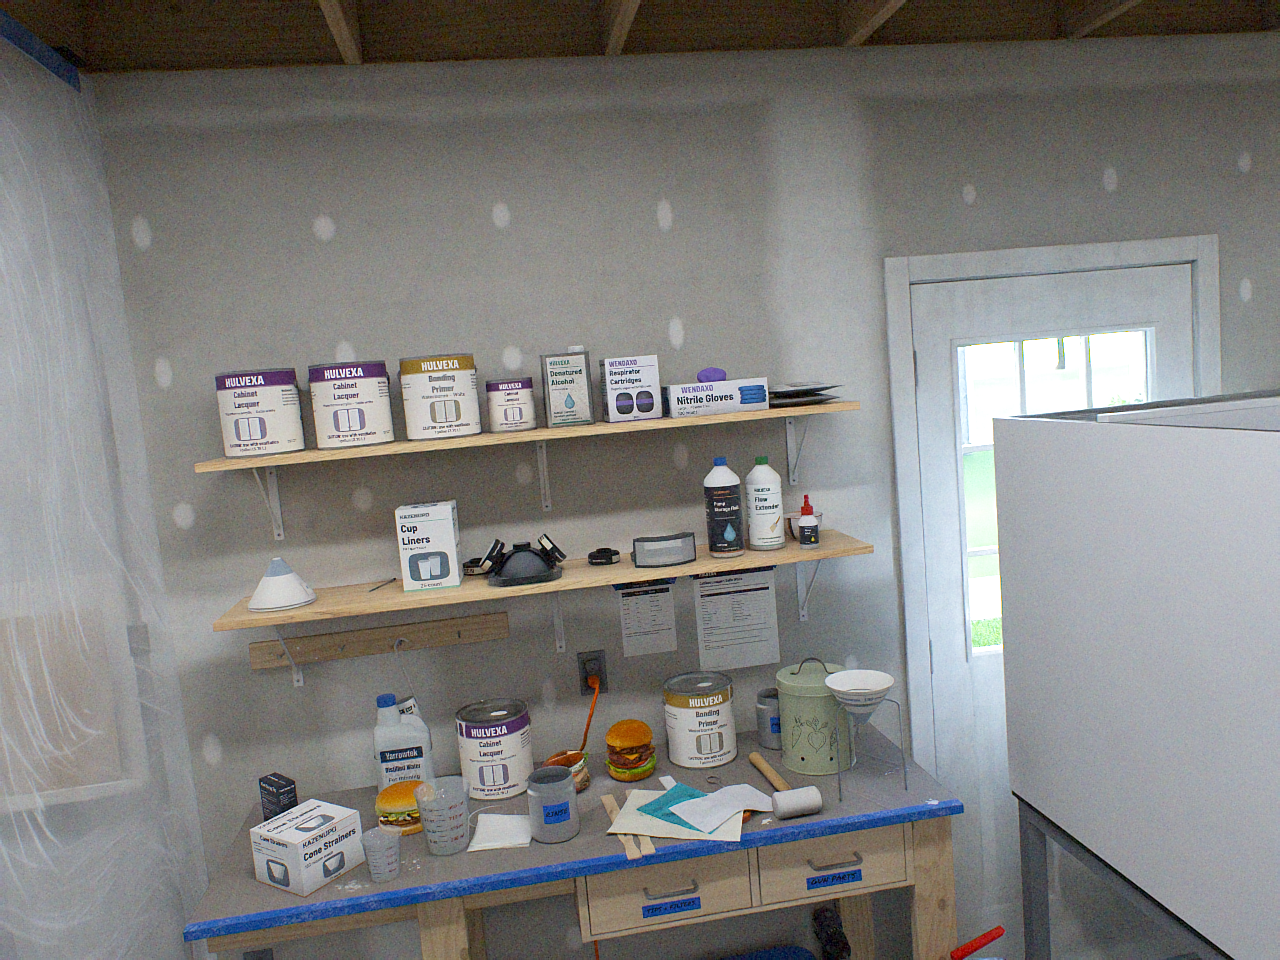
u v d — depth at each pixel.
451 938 1.868
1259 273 2.652
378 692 2.373
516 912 2.486
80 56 2.139
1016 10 2.509
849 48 2.407
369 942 2.431
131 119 2.160
